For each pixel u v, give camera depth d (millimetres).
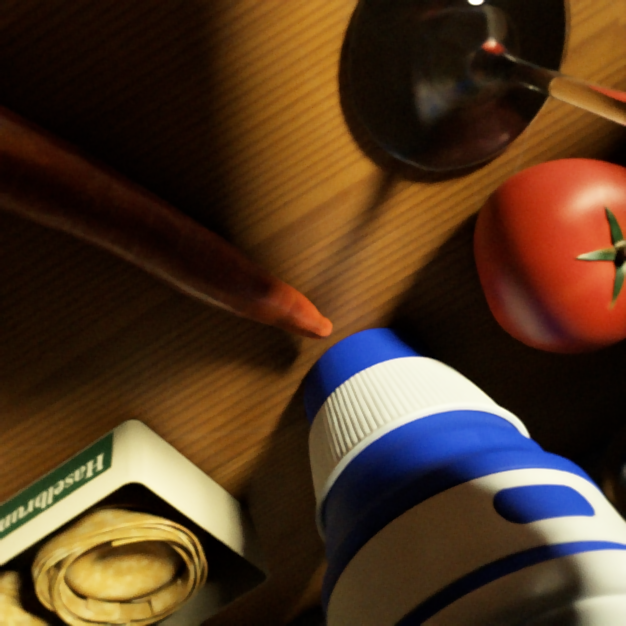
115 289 192
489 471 145
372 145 190
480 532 132
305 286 210
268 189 188
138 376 211
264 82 171
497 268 182
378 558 140
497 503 137
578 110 203
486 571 126
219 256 176
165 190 180
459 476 144
